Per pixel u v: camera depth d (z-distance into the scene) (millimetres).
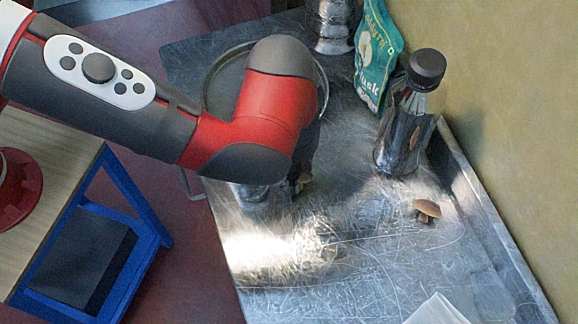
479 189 872
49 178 1134
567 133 643
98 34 2206
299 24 1125
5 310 1725
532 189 755
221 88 1056
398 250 912
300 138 752
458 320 768
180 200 1885
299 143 764
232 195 959
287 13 1138
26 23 495
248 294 882
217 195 959
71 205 1137
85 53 512
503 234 838
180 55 1093
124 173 1310
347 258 907
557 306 793
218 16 1878
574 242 701
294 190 924
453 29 821
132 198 1403
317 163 985
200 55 1093
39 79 497
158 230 1639
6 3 496
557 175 689
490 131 814
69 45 505
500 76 740
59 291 1494
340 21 995
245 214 943
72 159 1153
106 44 2184
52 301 1584
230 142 573
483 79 785
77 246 1550
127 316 1713
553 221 731
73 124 539
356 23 1013
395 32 844
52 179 1133
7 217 1086
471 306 871
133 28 2218
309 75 644
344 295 880
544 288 812
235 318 1708
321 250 913
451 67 866
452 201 948
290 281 891
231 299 1734
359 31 941
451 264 901
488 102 792
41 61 493
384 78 921
